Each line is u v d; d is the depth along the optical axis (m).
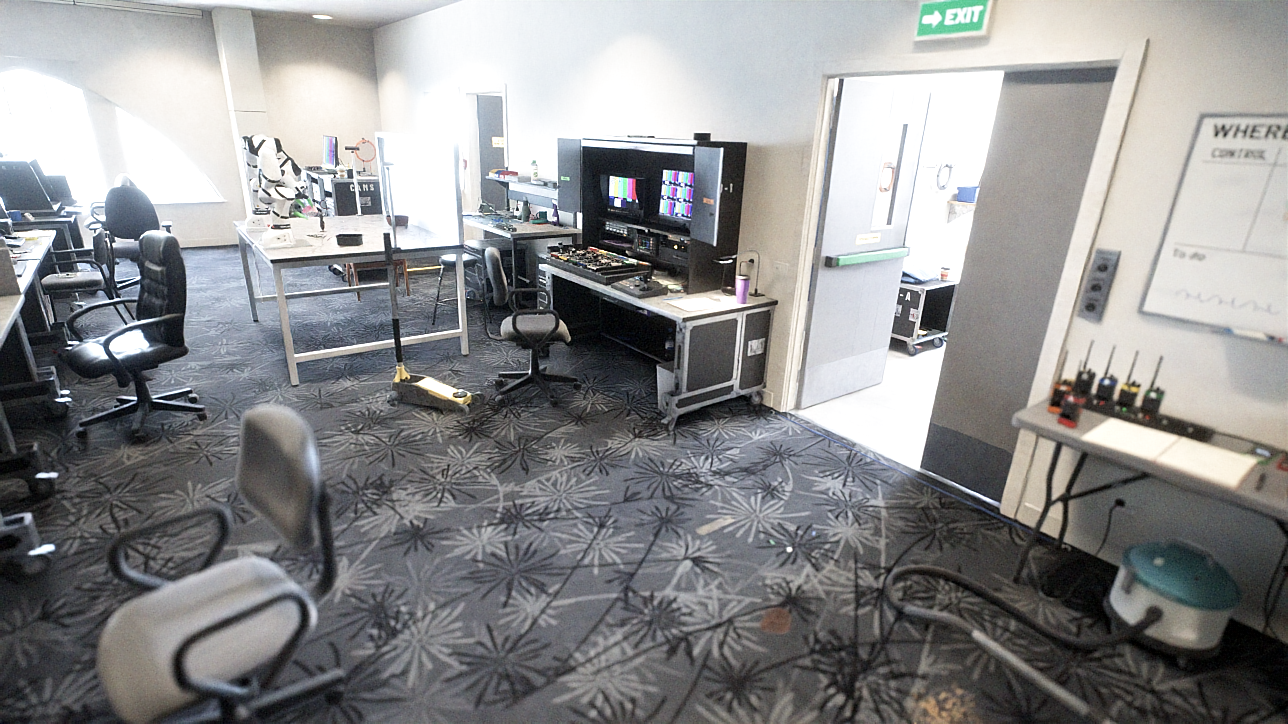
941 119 5.771
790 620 2.484
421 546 2.839
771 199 4.084
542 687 2.149
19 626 2.325
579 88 5.551
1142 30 2.474
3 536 2.451
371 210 7.235
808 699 2.139
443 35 7.575
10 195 6.010
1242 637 2.478
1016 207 2.996
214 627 1.452
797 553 2.882
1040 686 2.137
